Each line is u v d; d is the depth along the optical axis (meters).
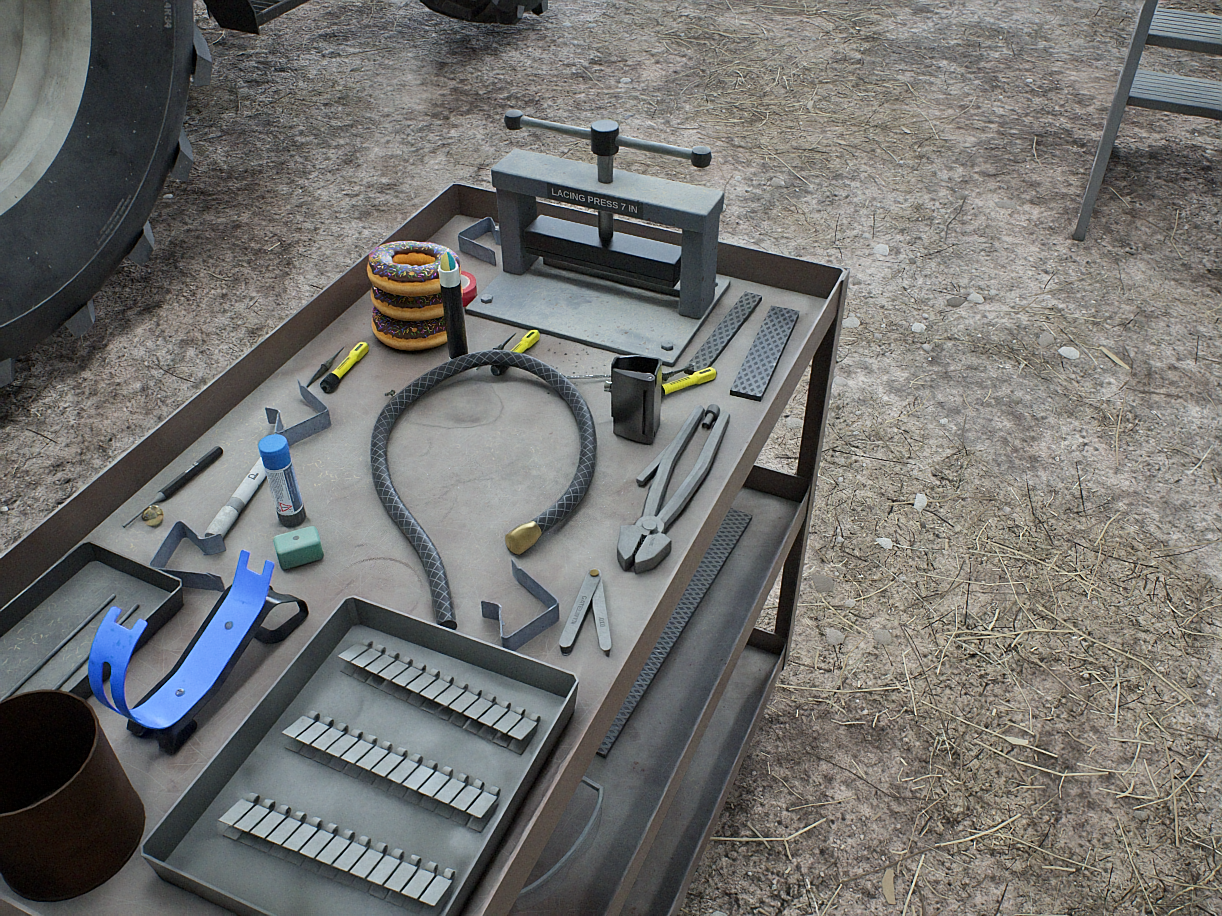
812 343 1.232
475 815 0.792
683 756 1.200
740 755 1.605
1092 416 2.463
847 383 2.558
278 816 0.801
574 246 1.305
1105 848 1.675
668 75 3.930
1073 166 3.385
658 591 0.984
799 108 3.709
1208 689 1.898
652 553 0.997
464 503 1.071
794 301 1.339
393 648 0.931
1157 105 3.158
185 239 3.067
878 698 1.886
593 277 1.367
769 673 1.763
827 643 1.975
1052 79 3.892
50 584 0.975
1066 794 1.745
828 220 3.136
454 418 1.170
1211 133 3.558
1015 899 1.615
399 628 0.931
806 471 1.529
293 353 1.255
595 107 3.725
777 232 3.086
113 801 0.762
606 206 1.244
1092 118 3.647
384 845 0.785
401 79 3.910
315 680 0.906
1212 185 3.289
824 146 3.495
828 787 1.756
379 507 1.067
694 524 1.048
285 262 2.973
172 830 0.787
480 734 0.864
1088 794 1.745
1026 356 2.636
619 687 0.872
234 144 3.519
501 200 1.309
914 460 2.352
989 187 3.284
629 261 1.284
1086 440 2.401
